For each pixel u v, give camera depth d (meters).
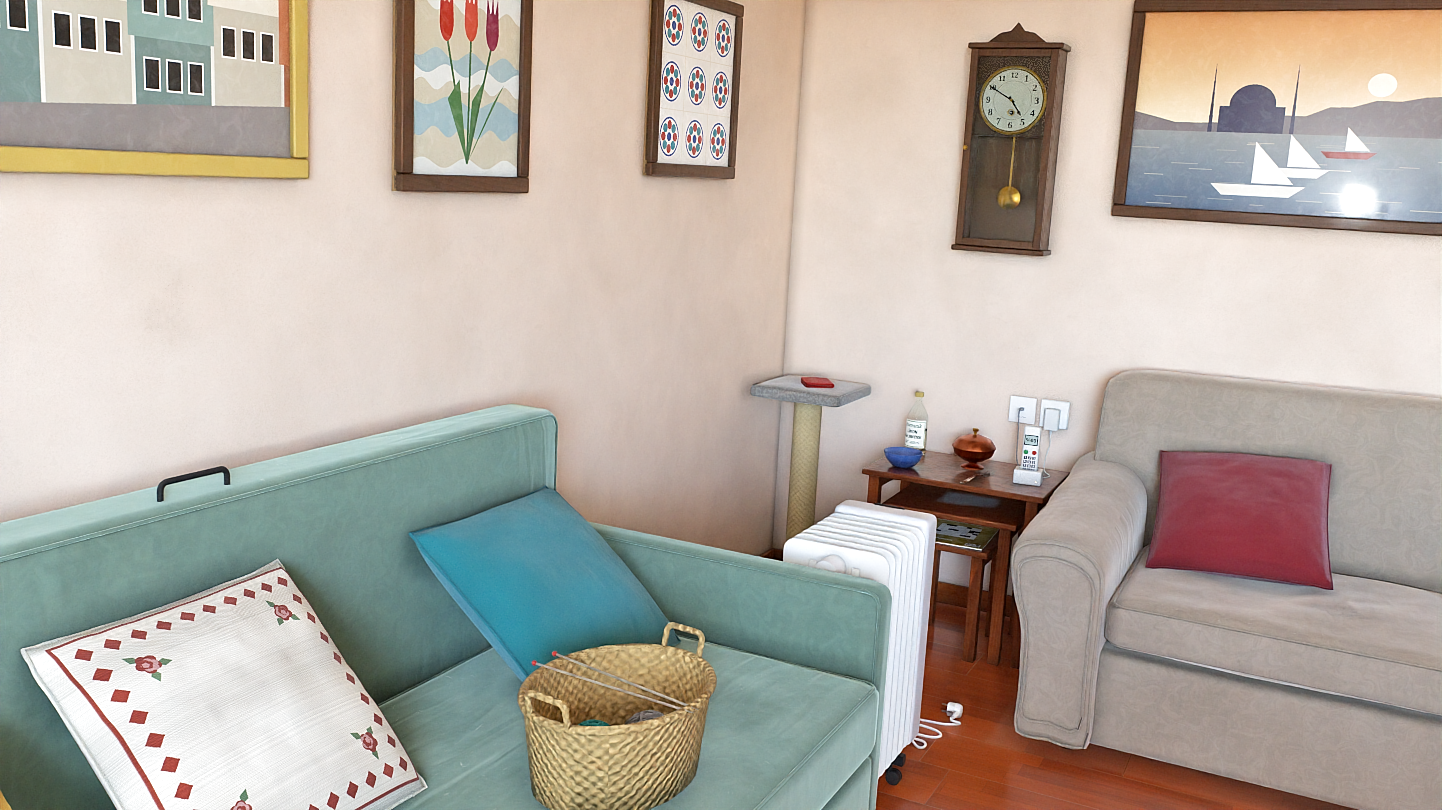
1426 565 3.157
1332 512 3.262
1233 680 2.834
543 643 2.137
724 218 3.698
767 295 4.046
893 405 4.075
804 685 2.297
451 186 2.521
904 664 2.722
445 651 2.335
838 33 3.993
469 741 2.001
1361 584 3.101
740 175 3.758
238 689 1.640
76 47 1.767
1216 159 3.513
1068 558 2.929
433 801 1.813
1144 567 3.169
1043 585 2.965
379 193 2.377
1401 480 3.193
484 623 2.150
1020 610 2.999
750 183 3.827
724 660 2.395
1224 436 3.390
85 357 1.860
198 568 1.791
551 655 2.131
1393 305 3.374
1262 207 3.475
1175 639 2.844
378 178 2.369
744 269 3.866
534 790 1.824
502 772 1.904
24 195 1.743
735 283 3.821
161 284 1.964
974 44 3.680
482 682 2.220
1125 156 3.614
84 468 1.882
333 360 2.323
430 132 2.460
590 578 2.289
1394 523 3.192
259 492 1.893
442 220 2.551
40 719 1.586
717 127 3.548
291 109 2.130
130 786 1.518
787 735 2.094
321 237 2.257
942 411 4.001
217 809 1.536
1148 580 3.049
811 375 4.196
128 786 1.518
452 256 2.594
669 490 3.602
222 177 2.043
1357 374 3.436
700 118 3.451
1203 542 3.109
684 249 3.499
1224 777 2.956
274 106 2.100
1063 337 3.792
